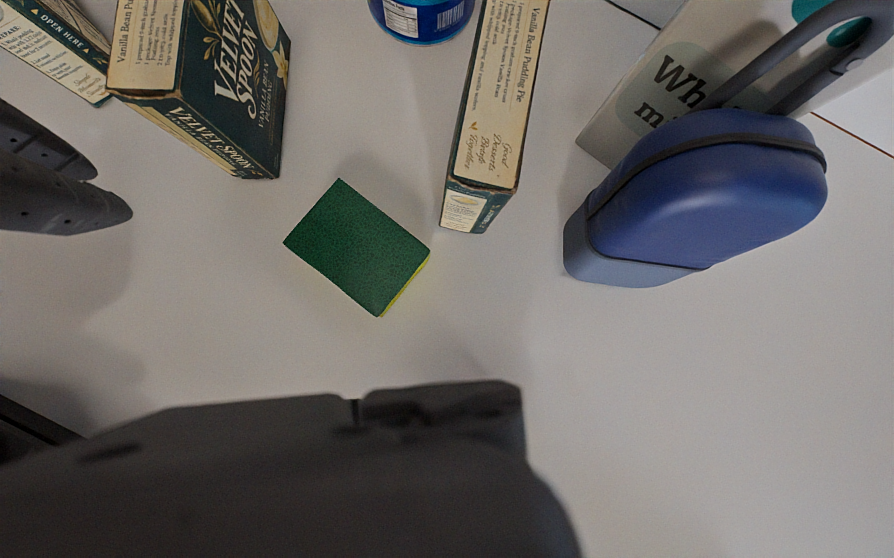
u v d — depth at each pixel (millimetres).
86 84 209
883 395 243
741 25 128
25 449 173
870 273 251
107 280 217
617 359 233
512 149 150
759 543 228
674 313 238
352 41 241
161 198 223
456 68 244
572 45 251
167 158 226
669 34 146
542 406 227
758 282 244
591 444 227
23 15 169
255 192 227
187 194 224
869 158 259
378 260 205
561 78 248
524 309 232
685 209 128
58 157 107
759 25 125
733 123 121
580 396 229
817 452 236
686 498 228
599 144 228
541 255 236
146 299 217
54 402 209
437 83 242
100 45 205
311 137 233
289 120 233
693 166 122
